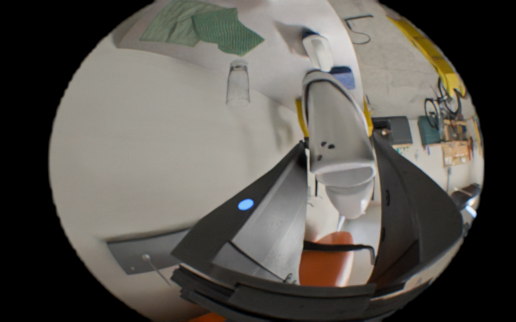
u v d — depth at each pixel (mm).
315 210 1099
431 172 2770
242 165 507
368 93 2093
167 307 129
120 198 194
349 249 484
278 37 263
